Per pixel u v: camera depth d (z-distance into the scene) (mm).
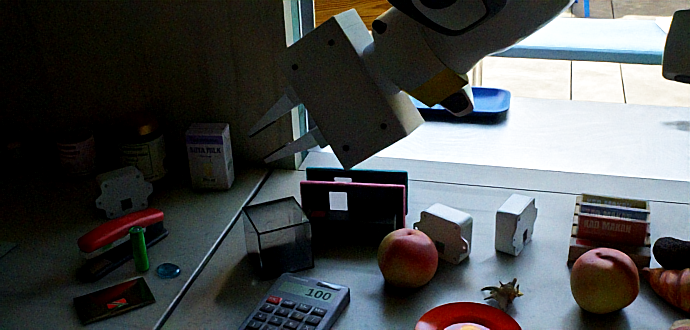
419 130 1504
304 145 815
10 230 1237
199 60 1335
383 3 2355
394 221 1143
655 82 4010
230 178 1331
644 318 989
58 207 1296
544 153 1399
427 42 691
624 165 1348
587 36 3395
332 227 1155
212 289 1079
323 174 1207
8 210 1294
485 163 1374
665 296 1005
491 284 1064
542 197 1263
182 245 1180
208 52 1323
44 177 1393
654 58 3208
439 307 1000
